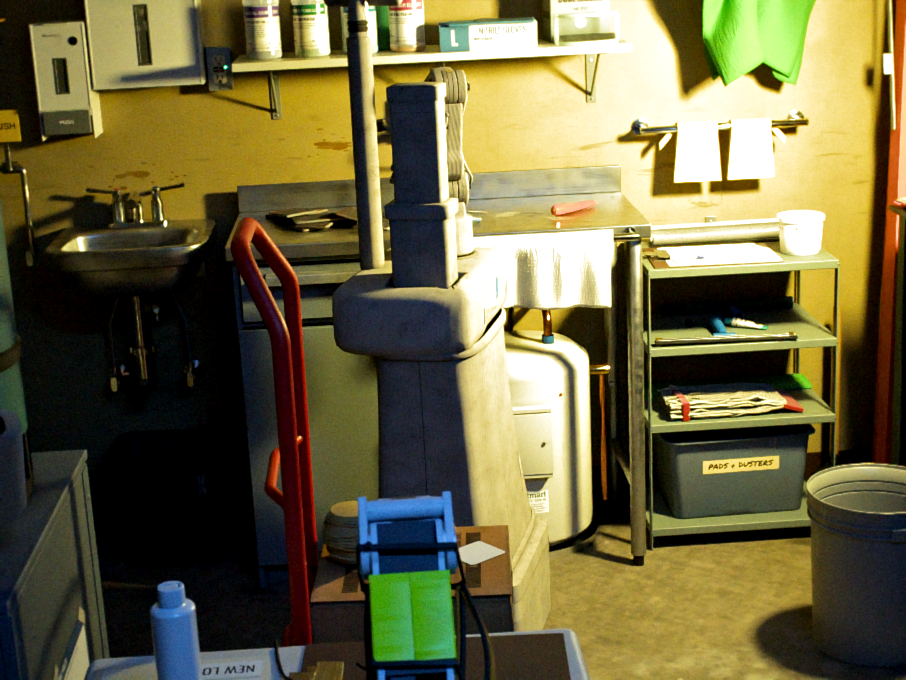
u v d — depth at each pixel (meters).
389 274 3.228
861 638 3.322
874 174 4.159
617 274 4.108
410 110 3.071
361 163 3.228
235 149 4.044
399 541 1.278
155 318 4.114
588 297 3.611
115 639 3.638
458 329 3.105
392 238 3.140
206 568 4.017
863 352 4.290
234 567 4.015
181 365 4.189
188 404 4.219
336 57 3.767
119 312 4.141
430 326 3.102
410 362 3.154
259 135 4.038
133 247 3.995
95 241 3.984
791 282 4.225
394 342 3.127
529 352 3.940
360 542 1.268
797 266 3.817
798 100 4.094
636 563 3.905
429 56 3.753
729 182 4.142
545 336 4.009
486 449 3.249
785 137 4.118
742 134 4.019
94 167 4.036
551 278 3.590
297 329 2.274
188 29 3.845
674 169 4.038
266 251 2.204
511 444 3.431
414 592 1.251
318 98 4.022
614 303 4.116
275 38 3.784
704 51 4.046
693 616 3.617
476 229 3.676
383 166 4.078
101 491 4.270
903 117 3.862
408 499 1.298
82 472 2.203
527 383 3.854
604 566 3.915
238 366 4.199
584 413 3.977
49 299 4.121
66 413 4.206
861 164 4.149
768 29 3.906
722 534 4.077
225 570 3.999
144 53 3.855
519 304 3.611
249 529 4.262
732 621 3.582
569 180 4.058
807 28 4.046
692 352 3.860
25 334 4.142
